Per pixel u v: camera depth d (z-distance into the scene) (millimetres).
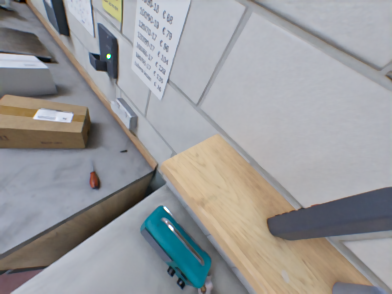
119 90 621
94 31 576
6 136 412
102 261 378
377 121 172
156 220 381
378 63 157
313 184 244
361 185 203
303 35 189
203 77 312
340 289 181
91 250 382
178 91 384
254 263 159
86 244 385
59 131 460
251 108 267
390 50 149
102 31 488
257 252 170
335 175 219
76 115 531
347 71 174
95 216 561
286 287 158
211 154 263
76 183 469
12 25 865
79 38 708
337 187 223
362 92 172
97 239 402
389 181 184
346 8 158
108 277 364
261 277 152
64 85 738
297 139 236
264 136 270
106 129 678
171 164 199
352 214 129
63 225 421
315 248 226
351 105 182
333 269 213
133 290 370
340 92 184
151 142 595
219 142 308
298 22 187
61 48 940
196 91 339
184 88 361
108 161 574
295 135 235
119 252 406
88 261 366
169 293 399
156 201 558
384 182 187
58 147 513
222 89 293
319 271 197
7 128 395
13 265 389
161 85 412
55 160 485
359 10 153
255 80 245
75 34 724
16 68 516
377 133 176
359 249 233
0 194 371
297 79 208
